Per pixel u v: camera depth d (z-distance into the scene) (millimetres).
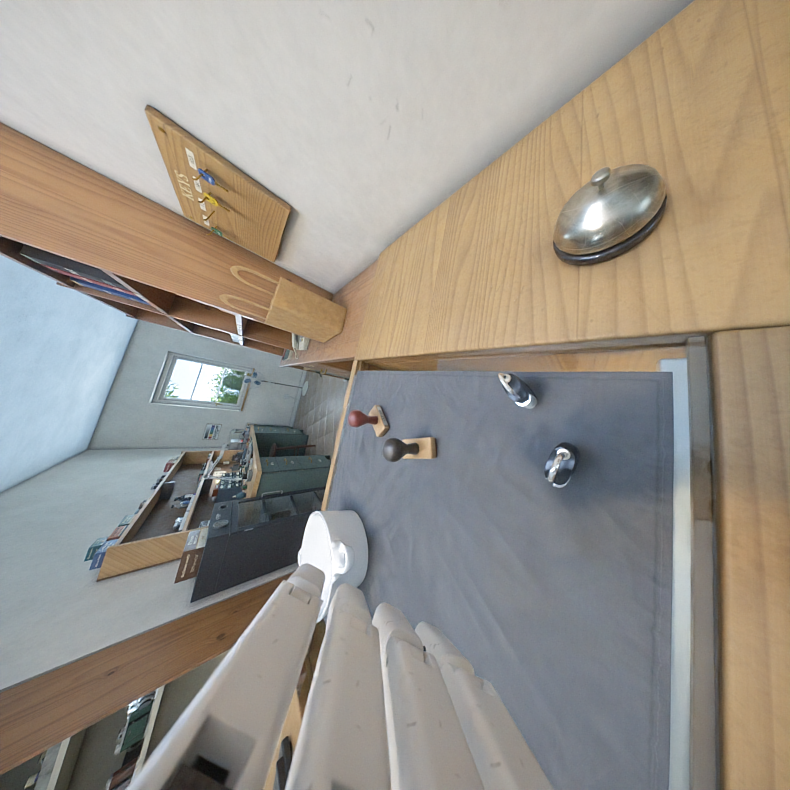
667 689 109
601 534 145
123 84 318
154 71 298
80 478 1939
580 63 231
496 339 250
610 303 173
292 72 279
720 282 131
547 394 194
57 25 264
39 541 1263
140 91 324
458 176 380
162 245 579
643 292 159
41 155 439
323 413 3094
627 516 138
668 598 117
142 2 237
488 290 276
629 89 199
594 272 187
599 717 124
